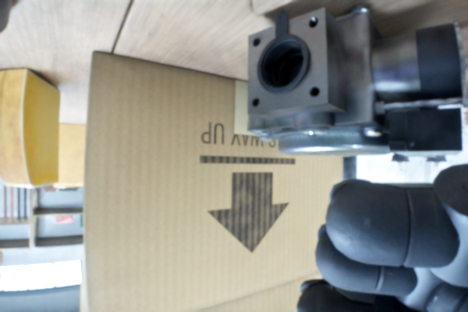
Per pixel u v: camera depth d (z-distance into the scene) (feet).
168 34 0.517
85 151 0.569
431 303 0.236
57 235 9.609
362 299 0.312
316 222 0.985
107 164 0.593
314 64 0.351
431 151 0.339
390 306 0.296
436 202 0.188
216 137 0.750
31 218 8.067
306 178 0.958
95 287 0.567
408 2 0.370
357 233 0.206
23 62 0.628
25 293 8.902
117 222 0.601
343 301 0.311
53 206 9.576
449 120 0.322
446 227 0.177
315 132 0.407
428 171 1.758
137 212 0.627
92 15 0.432
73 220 9.986
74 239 9.376
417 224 0.186
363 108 0.381
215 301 0.739
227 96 0.775
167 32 0.508
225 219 0.761
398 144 0.360
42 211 8.826
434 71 0.324
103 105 0.590
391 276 0.256
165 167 0.667
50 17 0.424
